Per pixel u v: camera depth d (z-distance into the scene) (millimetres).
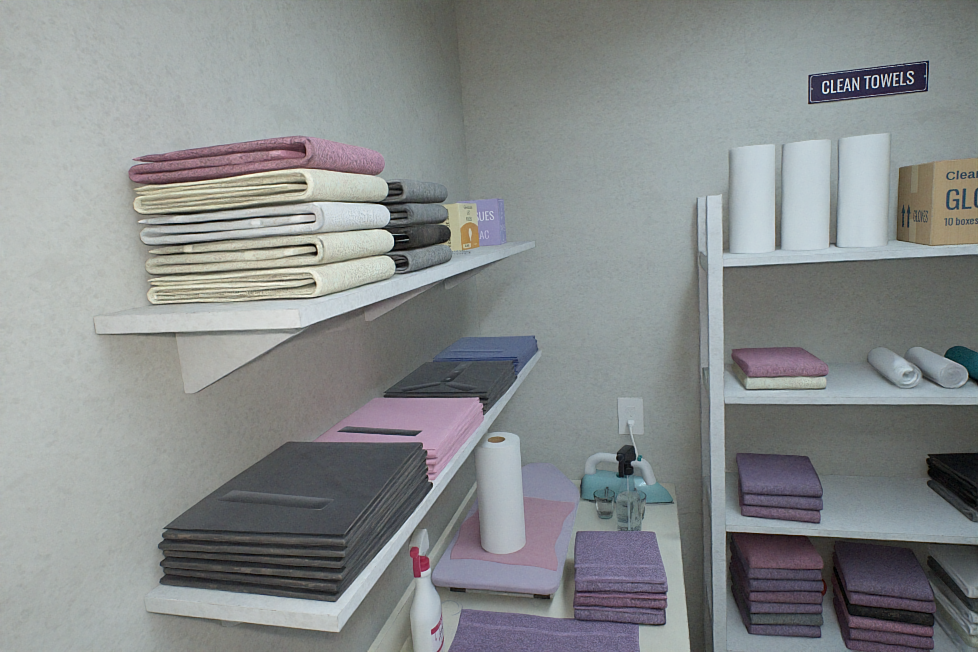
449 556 1567
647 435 2078
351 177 742
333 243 691
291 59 1059
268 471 883
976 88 1685
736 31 1801
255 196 732
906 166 1656
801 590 1753
